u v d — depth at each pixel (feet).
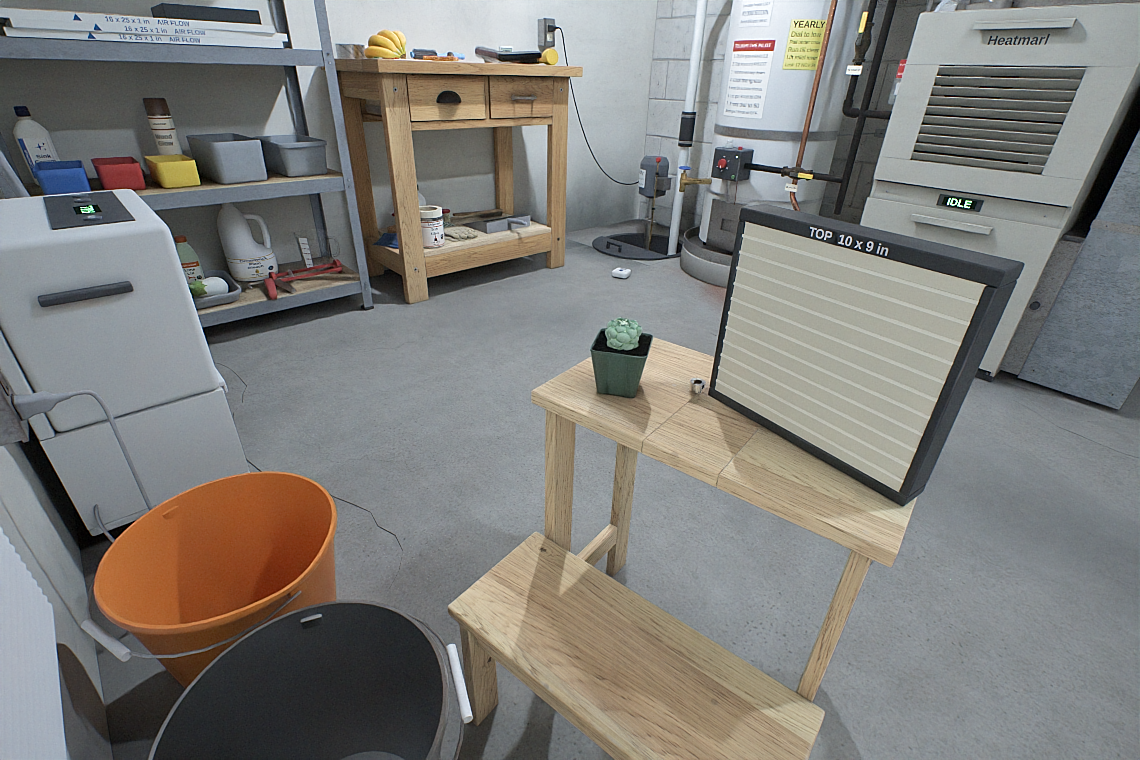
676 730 1.883
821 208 8.954
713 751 1.827
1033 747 2.632
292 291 6.427
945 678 2.925
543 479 4.261
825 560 3.619
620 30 9.706
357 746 2.505
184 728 1.850
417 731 2.357
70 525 3.551
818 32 6.644
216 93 6.294
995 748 2.624
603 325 6.877
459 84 6.597
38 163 5.156
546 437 2.376
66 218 3.053
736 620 3.203
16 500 2.635
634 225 11.416
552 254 8.646
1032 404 5.452
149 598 2.616
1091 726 2.726
